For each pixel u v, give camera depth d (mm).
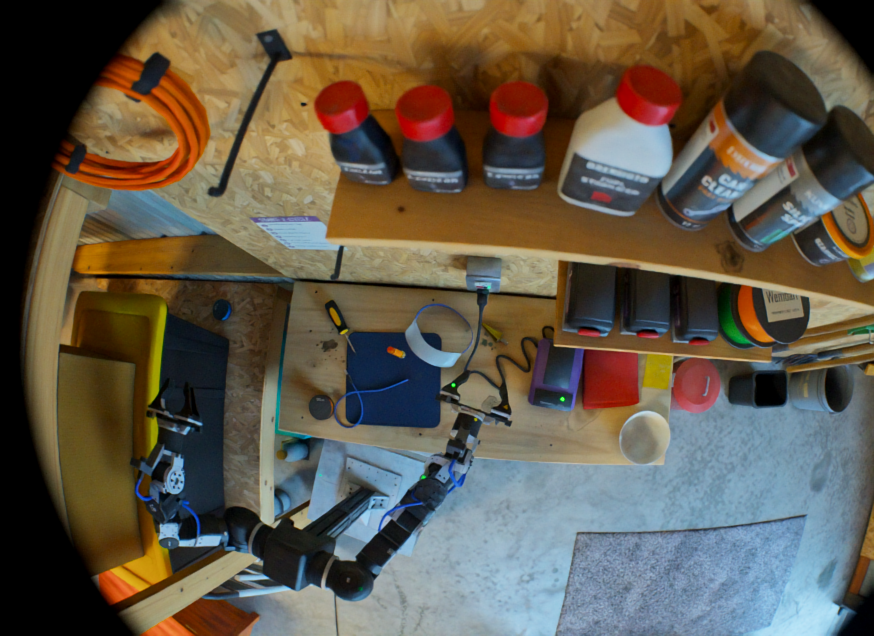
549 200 373
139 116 322
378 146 317
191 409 634
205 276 1914
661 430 1103
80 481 543
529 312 1181
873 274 333
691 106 324
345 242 378
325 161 503
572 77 320
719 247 368
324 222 732
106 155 384
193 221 1102
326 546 867
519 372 1160
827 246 317
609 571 1906
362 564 881
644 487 1973
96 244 1248
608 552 1922
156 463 564
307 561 784
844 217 294
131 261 1230
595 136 265
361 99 262
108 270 1228
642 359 1162
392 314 1183
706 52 246
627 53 274
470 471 1994
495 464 1998
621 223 370
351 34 271
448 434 1138
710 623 1829
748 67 181
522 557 1930
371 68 321
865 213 296
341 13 243
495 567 1923
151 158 431
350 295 1191
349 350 1167
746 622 1814
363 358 1164
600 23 246
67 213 380
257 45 264
